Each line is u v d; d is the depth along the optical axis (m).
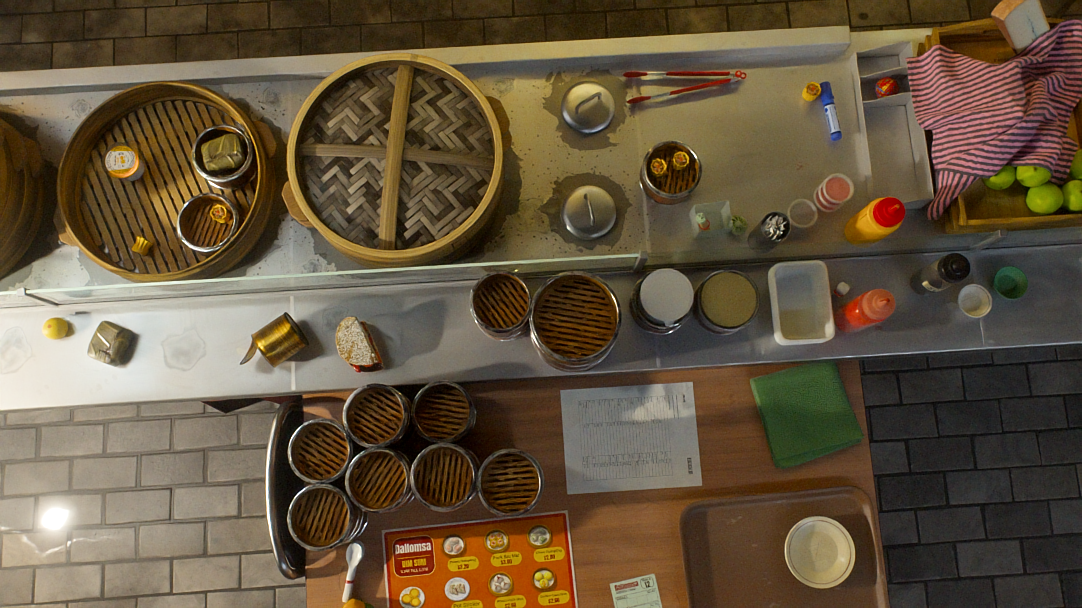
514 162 2.007
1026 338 1.948
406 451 1.972
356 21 2.979
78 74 1.997
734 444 1.982
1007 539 2.707
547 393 1.998
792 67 2.054
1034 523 2.715
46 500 2.699
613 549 1.940
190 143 2.000
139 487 2.710
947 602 2.671
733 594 1.922
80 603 2.647
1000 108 1.831
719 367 1.972
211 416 2.748
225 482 2.715
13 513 2.690
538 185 1.999
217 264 1.897
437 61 1.888
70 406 1.910
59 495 2.703
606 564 1.934
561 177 2.002
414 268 1.824
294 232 1.974
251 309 1.943
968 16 3.005
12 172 1.860
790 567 1.906
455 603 1.916
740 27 2.990
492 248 1.972
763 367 2.012
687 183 2.003
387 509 1.782
